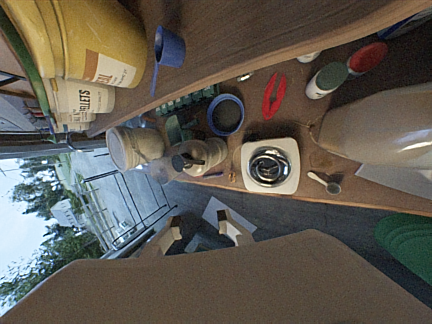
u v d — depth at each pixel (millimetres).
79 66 126
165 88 175
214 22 113
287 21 83
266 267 52
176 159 300
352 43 241
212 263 57
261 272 50
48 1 84
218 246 2076
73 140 1963
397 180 249
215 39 118
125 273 53
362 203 305
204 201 1943
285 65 331
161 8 141
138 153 562
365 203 301
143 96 209
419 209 247
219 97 454
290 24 83
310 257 52
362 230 902
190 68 143
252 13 94
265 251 60
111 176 4743
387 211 787
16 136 1339
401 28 195
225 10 104
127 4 174
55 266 15734
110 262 59
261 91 388
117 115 290
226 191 1645
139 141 582
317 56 285
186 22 129
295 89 335
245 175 446
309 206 1121
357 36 74
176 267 56
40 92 160
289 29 84
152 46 167
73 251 18285
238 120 454
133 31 147
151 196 3004
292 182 362
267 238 1481
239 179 522
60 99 190
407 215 721
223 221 98
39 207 42498
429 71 203
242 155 433
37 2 82
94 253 20398
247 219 1576
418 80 209
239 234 81
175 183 2252
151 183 2802
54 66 108
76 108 227
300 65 312
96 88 230
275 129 396
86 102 230
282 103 364
